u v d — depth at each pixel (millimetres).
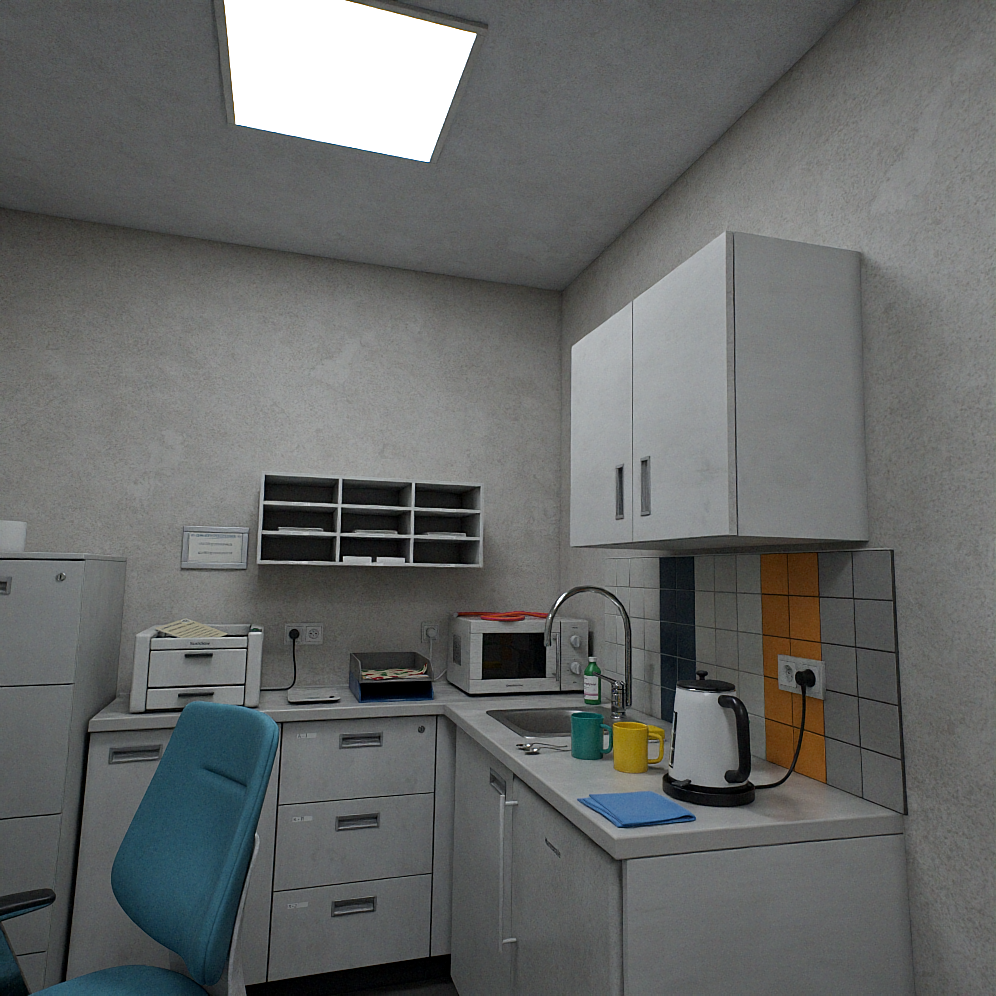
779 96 1873
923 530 1394
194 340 2775
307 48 1781
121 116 2084
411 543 2643
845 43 1664
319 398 2892
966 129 1359
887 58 1546
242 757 1441
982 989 1260
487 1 1640
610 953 1265
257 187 2435
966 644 1302
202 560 2702
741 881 1299
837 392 1529
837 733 1567
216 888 1220
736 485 1439
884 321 1508
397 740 2435
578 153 2204
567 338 3165
